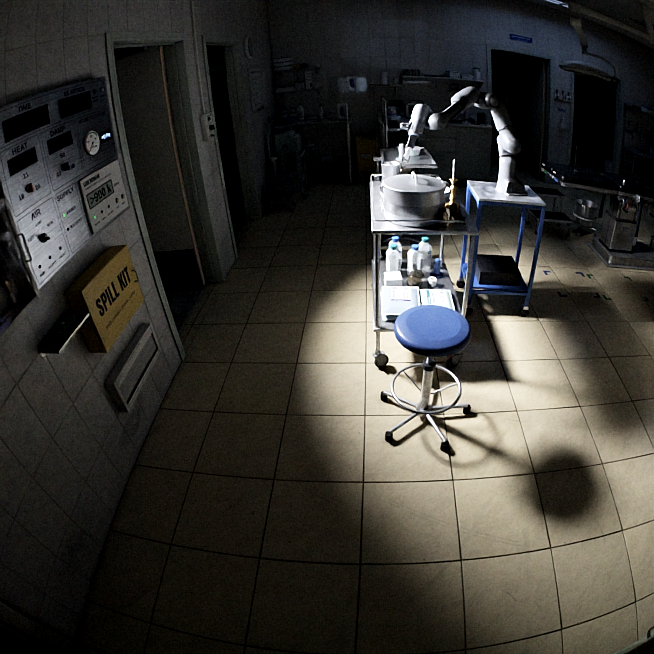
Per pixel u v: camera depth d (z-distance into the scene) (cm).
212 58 470.1
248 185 428.1
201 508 174.0
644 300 282.4
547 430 194.0
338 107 479.2
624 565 122.0
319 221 434.1
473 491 172.1
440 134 472.4
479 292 268.5
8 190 98.5
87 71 132.5
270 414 221.3
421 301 238.6
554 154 514.4
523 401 212.6
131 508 172.3
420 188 183.0
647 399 198.2
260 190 455.3
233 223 451.6
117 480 176.1
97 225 155.3
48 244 125.1
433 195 182.5
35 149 107.8
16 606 75.8
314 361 253.6
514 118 655.7
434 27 424.4
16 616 38.7
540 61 446.0
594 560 129.7
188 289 338.0
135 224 199.7
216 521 168.4
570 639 102.3
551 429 194.1
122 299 173.8
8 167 95.7
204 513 171.8
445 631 120.3
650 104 415.8
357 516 168.3
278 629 126.7
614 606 107.0
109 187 161.1
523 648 106.1
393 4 408.8
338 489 180.5
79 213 142.9
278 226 431.4
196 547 157.1
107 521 161.2
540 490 166.1
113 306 166.3
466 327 173.2
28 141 103.0
